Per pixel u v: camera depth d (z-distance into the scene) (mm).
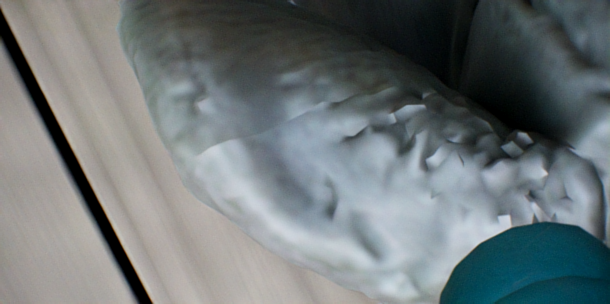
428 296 193
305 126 194
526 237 75
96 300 400
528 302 70
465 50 228
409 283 194
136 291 404
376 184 190
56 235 390
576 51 196
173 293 401
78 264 395
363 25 259
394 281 194
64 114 377
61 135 392
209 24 205
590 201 186
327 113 194
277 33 204
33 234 389
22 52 385
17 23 366
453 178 186
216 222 394
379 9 251
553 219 186
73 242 392
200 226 394
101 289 398
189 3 208
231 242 397
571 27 197
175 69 200
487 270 74
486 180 186
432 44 241
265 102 196
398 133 191
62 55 371
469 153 187
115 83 375
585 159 188
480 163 187
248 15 208
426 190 187
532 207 186
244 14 208
